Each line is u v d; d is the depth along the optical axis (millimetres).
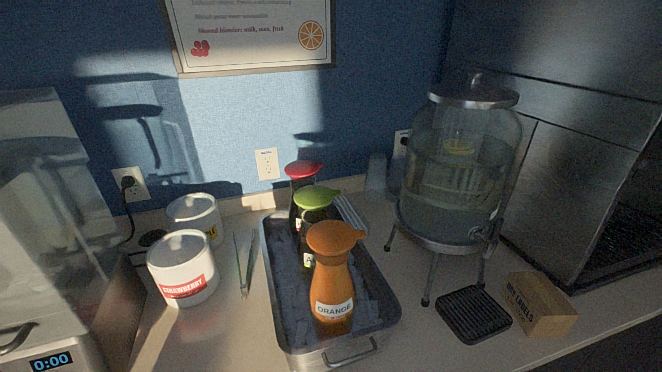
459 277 723
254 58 766
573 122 571
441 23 882
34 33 621
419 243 602
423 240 592
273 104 849
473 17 757
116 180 815
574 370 771
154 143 803
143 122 769
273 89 828
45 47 637
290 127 900
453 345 575
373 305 640
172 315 645
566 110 579
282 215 804
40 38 628
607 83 508
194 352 573
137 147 794
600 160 538
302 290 688
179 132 808
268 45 761
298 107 876
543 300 575
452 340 584
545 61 602
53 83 672
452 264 760
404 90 957
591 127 543
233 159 895
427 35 888
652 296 664
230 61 752
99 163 785
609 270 648
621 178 512
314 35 783
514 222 743
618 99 497
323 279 477
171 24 678
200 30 700
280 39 763
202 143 842
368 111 954
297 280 714
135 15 657
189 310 655
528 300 580
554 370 710
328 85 871
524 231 719
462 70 825
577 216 593
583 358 738
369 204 1007
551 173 630
